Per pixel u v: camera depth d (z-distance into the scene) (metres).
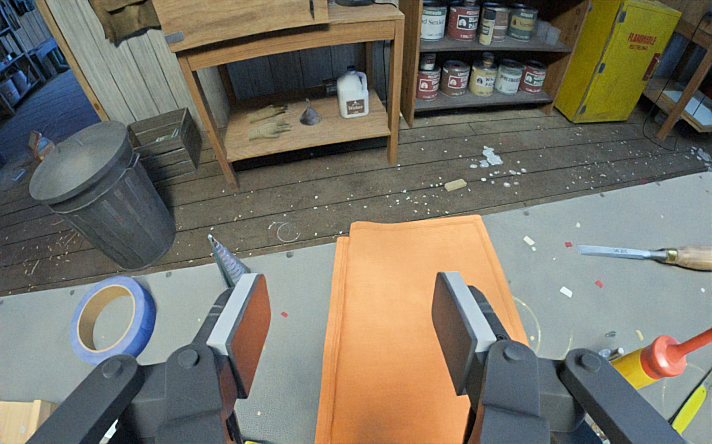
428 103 1.853
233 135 1.606
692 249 0.289
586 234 0.347
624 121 2.005
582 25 1.473
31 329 0.290
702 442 0.183
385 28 1.123
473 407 0.072
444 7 1.449
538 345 0.271
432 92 1.830
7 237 1.531
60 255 1.429
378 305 0.297
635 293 0.292
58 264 1.390
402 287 0.311
